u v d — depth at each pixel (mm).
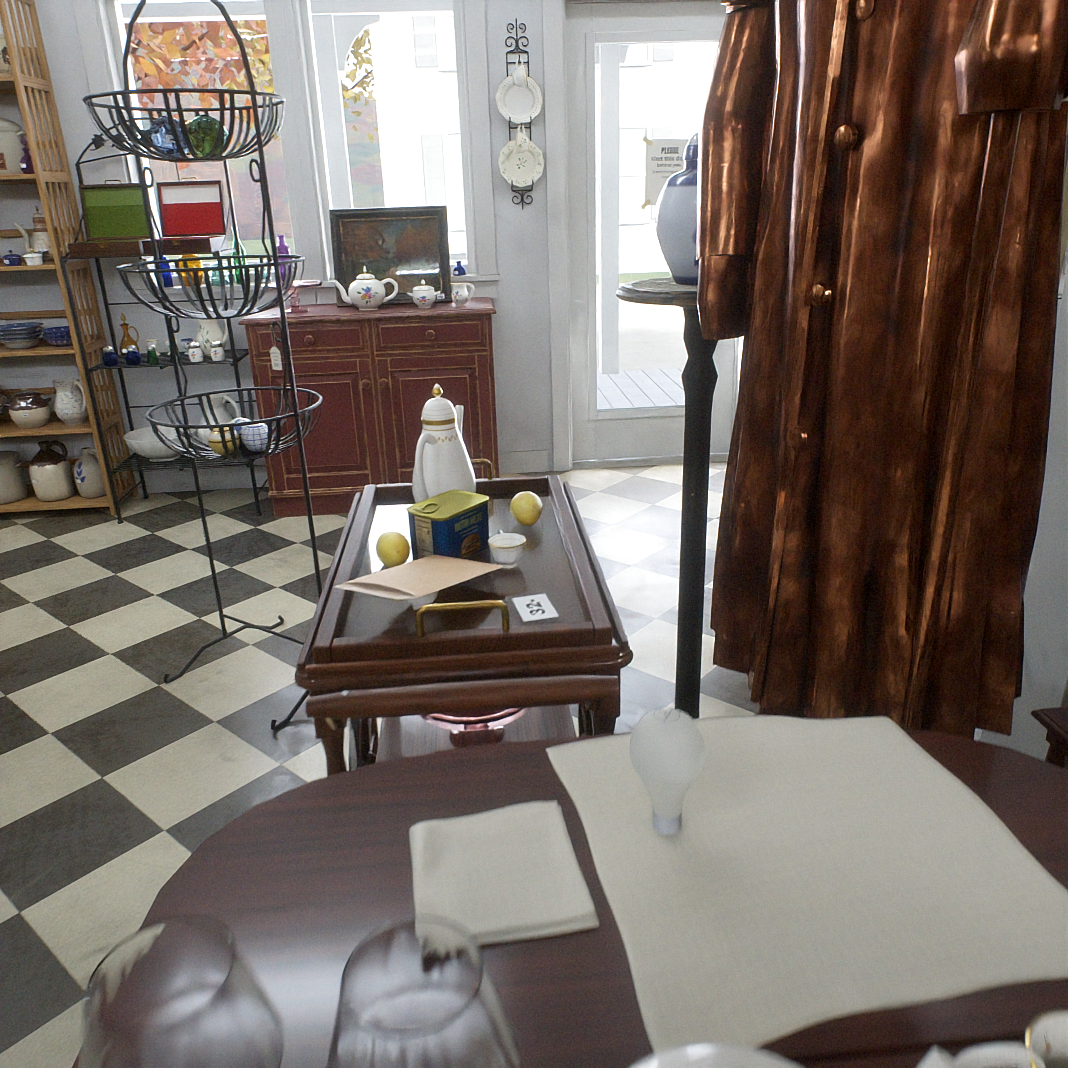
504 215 3898
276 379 3618
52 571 3351
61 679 2580
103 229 3650
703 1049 466
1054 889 728
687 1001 640
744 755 915
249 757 2187
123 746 2250
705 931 700
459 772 905
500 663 1110
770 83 1111
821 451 1053
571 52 3775
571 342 4229
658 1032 617
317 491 3794
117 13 3593
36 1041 1460
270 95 1963
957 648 1036
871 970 660
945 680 1057
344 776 906
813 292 968
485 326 3598
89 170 3706
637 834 808
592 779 886
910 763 893
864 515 1034
